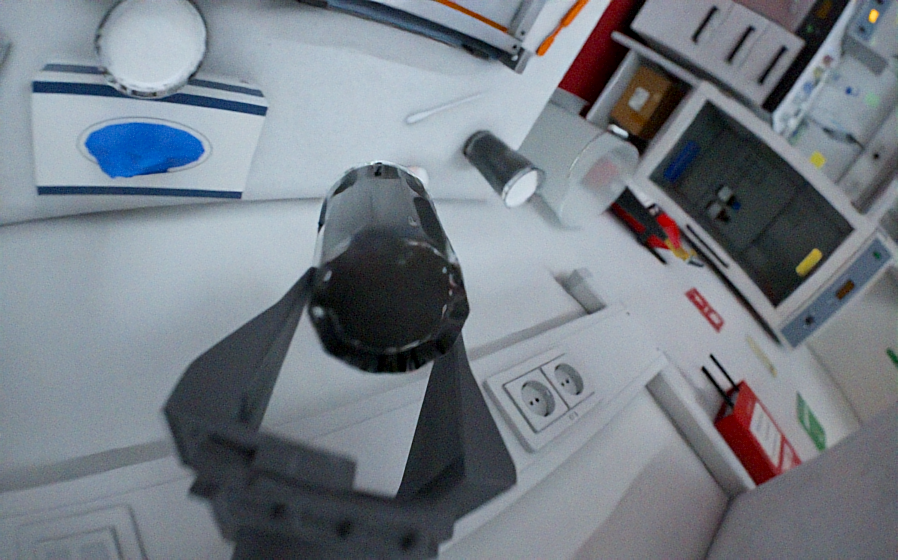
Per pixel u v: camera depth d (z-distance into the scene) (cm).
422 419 16.1
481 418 13.0
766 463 49.4
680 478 45.1
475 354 46.2
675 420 53.4
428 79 47.3
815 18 77.8
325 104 42.3
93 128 21.9
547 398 35.1
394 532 9.8
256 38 31.0
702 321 91.1
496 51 46.5
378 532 9.7
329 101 42.3
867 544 15.1
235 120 30.7
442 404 14.5
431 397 15.9
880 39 68.0
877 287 123.5
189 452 9.8
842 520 20.5
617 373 43.6
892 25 61.0
